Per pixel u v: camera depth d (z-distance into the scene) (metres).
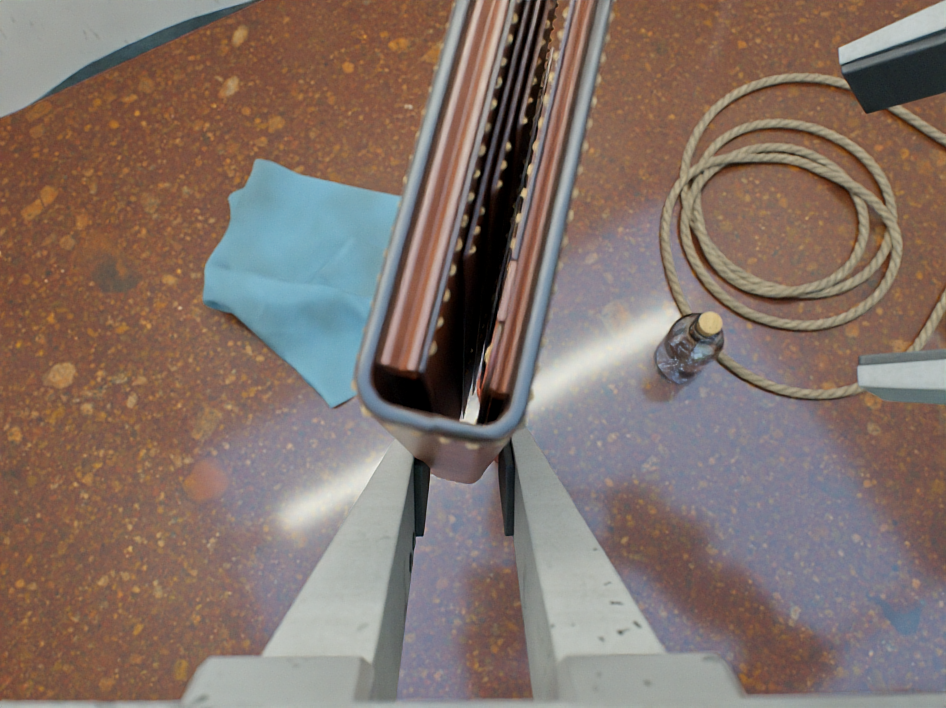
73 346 0.592
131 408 0.573
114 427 0.569
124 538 0.541
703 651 0.497
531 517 0.122
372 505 0.127
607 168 0.618
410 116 0.645
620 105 0.637
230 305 0.551
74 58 0.668
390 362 0.081
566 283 0.587
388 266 0.083
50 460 0.563
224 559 0.533
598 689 0.073
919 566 0.506
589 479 0.537
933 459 0.529
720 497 0.528
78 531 0.544
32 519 0.549
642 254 0.592
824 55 0.643
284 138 0.645
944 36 0.116
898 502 0.521
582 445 0.545
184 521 0.543
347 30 0.679
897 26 0.121
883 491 0.524
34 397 0.580
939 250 0.580
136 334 0.593
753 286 0.569
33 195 0.640
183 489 0.550
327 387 0.563
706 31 0.657
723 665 0.077
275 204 0.614
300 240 0.604
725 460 0.536
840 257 0.582
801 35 0.651
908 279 0.573
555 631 0.089
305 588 0.099
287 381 0.573
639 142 0.625
